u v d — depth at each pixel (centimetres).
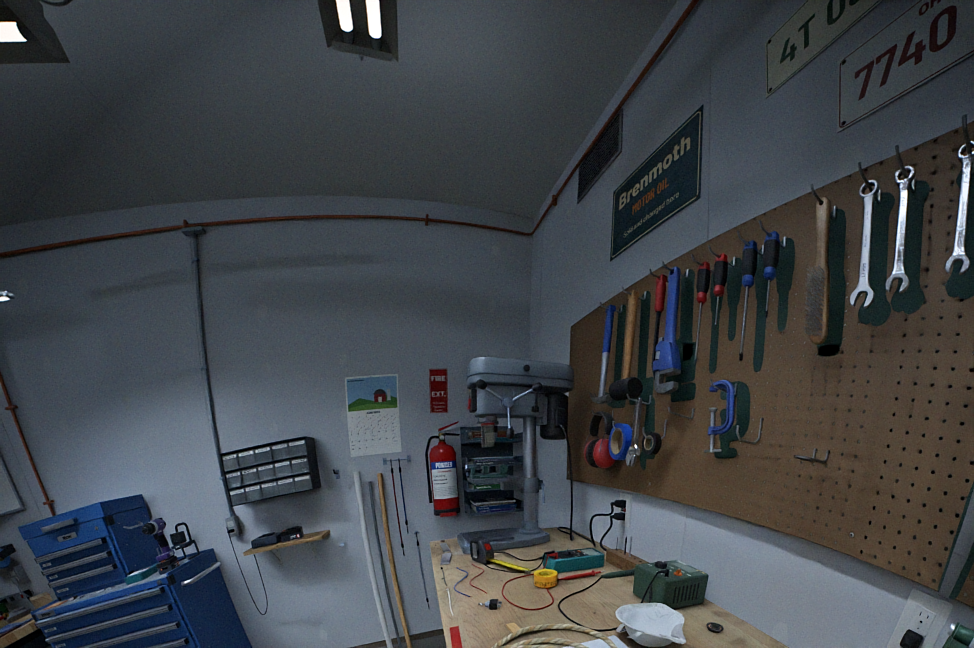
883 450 35.8
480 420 162.1
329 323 101.1
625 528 110.3
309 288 87.1
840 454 42.7
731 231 40.1
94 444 61.0
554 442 147.4
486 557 96.9
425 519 174.4
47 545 49.4
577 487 135.8
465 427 160.2
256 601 142.8
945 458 28.2
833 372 38.1
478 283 121.8
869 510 40.7
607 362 84.6
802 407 45.3
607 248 75.4
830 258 29.1
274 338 91.4
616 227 67.8
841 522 45.6
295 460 115.5
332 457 134.6
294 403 112.1
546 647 56.6
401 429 145.4
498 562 97.0
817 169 22.7
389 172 63.4
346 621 176.5
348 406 126.4
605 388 96.7
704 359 60.1
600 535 126.7
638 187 53.7
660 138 40.0
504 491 188.3
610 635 62.9
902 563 37.7
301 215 65.3
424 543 180.5
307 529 143.7
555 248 102.0
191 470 96.7
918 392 28.2
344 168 54.6
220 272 61.6
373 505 154.0
